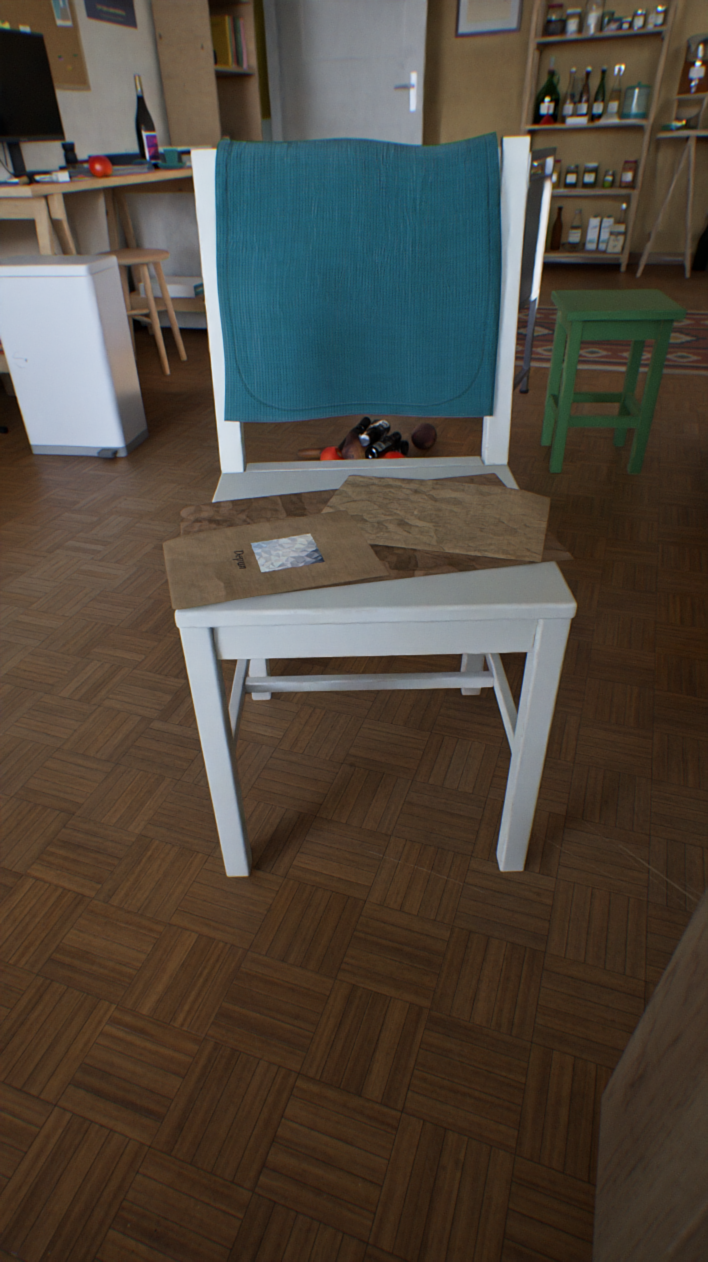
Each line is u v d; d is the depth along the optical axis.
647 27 4.338
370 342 0.996
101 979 0.914
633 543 1.799
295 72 4.838
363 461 1.087
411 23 4.514
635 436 2.093
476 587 0.785
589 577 1.673
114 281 2.214
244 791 1.169
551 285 4.612
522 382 2.782
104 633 1.549
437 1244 0.689
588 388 2.835
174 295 3.431
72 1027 0.866
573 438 2.397
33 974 0.922
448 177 0.897
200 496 2.110
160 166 2.924
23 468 2.339
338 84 4.802
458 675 1.082
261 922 0.974
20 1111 0.793
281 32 4.783
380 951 0.935
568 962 0.914
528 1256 0.680
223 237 0.921
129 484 2.201
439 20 4.825
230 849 0.998
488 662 1.126
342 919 0.975
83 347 2.193
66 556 1.838
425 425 2.311
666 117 4.708
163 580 1.723
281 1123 0.776
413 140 4.847
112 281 2.202
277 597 0.781
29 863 1.064
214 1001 0.887
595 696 1.331
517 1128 0.765
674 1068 0.368
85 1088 0.810
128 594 1.676
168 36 3.605
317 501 0.973
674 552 1.757
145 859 1.065
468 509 0.936
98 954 0.943
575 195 5.097
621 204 5.037
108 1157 0.755
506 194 0.917
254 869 1.045
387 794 1.154
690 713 1.285
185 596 0.783
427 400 1.035
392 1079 0.808
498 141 5.075
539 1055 0.824
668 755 1.203
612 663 1.409
